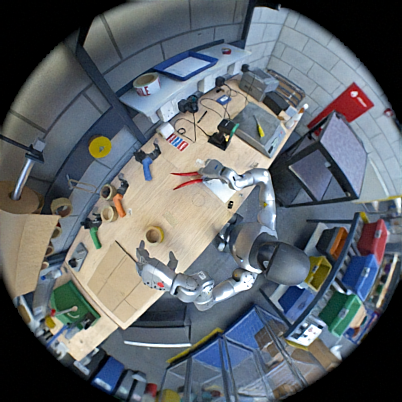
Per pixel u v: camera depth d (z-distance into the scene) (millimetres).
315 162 921
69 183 361
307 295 880
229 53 394
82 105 296
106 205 605
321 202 826
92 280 576
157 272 236
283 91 1083
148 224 637
